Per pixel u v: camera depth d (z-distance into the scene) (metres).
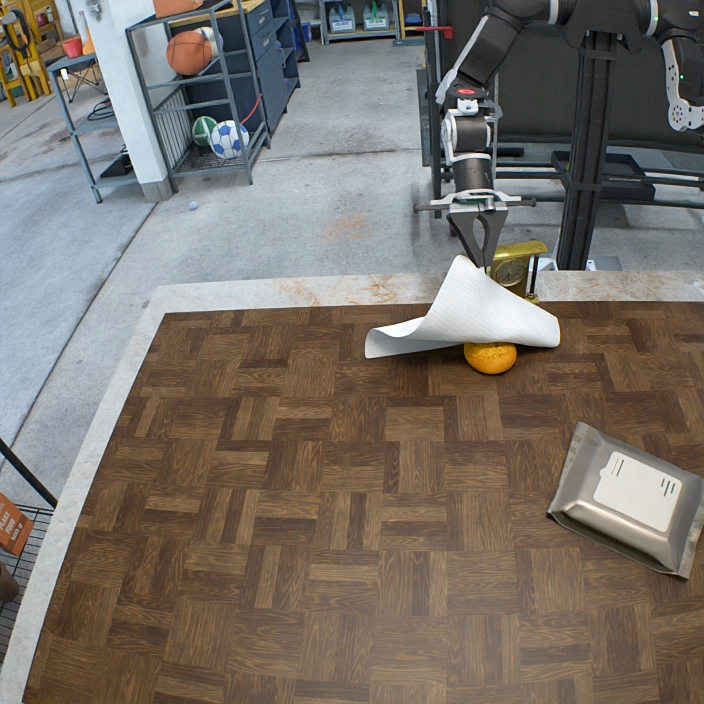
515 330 0.716
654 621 0.465
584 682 0.438
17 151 4.279
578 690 0.434
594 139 0.927
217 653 0.513
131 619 0.546
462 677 0.467
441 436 0.677
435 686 0.465
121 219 2.823
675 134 1.818
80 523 0.643
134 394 0.796
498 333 0.709
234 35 2.717
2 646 1.210
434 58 1.711
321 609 0.539
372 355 0.786
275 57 3.229
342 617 0.530
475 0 1.598
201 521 0.631
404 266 2.173
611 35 0.769
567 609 0.497
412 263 2.181
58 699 0.475
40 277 2.532
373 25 4.912
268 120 3.114
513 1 0.751
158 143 2.723
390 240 2.317
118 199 3.020
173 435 0.731
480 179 0.698
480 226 2.319
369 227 2.410
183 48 2.340
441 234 2.306
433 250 2.229
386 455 0.667
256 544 0.602
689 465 0.586
